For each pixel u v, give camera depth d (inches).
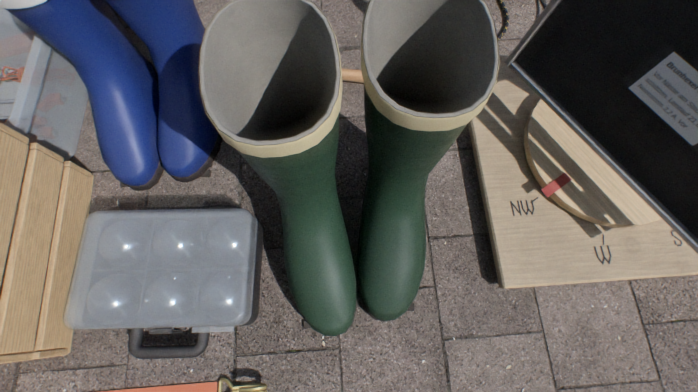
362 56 12.33
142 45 29.99
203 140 24.68
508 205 24.55
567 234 23.96
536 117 25.65
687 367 22.68
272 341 22.88
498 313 23.57
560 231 24.02
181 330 22.10
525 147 25.43
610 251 23.63
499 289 24.06
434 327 23.25
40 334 20.54
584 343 23.06
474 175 26.67
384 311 21.62
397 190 19.66
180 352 21.24
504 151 25.84
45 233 21.36
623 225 23.24
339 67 12.12
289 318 23.33
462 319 23.43
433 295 23.88
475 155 26.17
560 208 24.53
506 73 27.96
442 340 23.05
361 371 22.38
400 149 14.47
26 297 19.71
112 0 18.01
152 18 19.36
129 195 25.85
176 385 21.93
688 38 15.96
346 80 28.38
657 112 18.09
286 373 22.30
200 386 21.93
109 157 23.93
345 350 22.75
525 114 26.82
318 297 20.93
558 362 22.69
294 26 14.30
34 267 20.39
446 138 13.51
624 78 18.54
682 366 22.70
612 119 19.87
